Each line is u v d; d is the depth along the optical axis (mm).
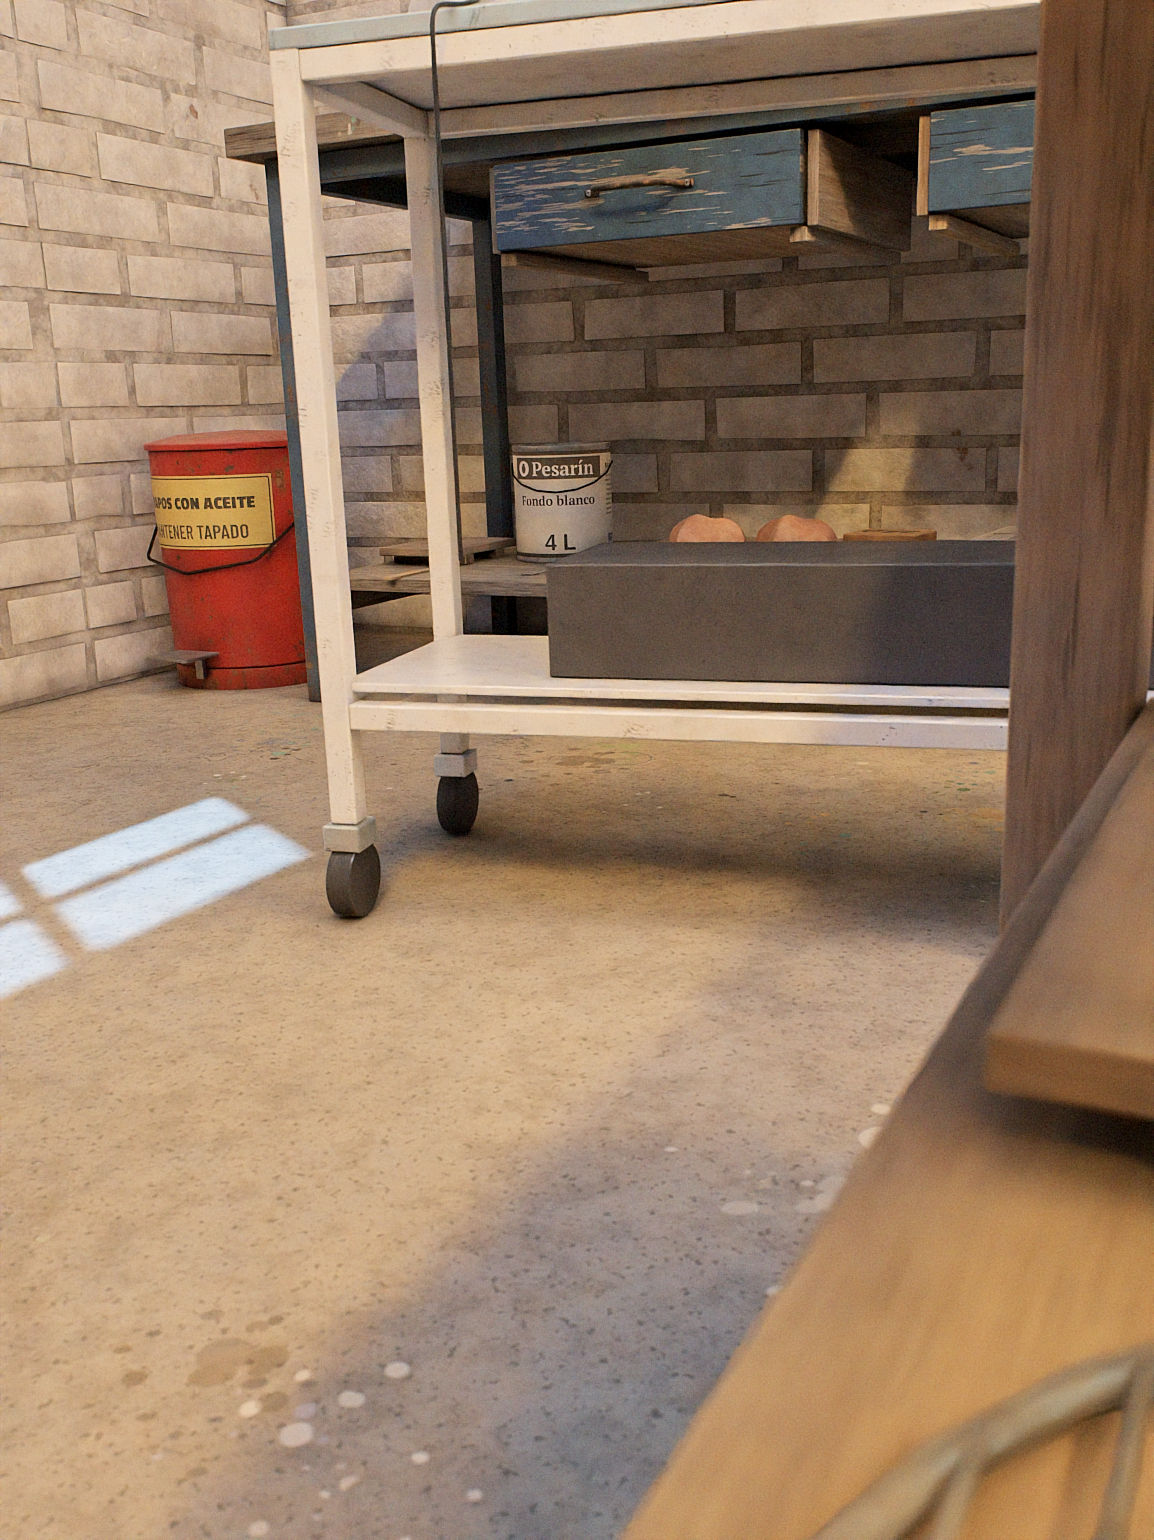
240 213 2719
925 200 1731
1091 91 640
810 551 1275
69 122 2346
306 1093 992
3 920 1356
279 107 1152
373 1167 892
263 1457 647
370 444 2938
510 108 1368
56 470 2387
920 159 1722
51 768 1941
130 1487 632
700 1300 750
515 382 2755
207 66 2608
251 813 1690
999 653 1158
